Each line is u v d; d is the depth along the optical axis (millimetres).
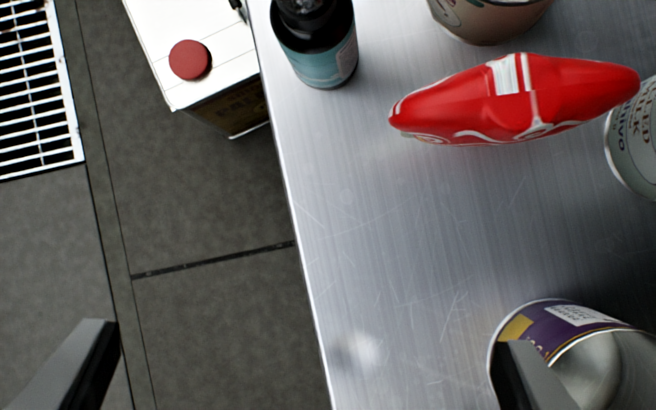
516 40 401
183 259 1289
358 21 409
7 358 1312
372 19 408
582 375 391
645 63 395
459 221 401
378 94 407
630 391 372
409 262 403
